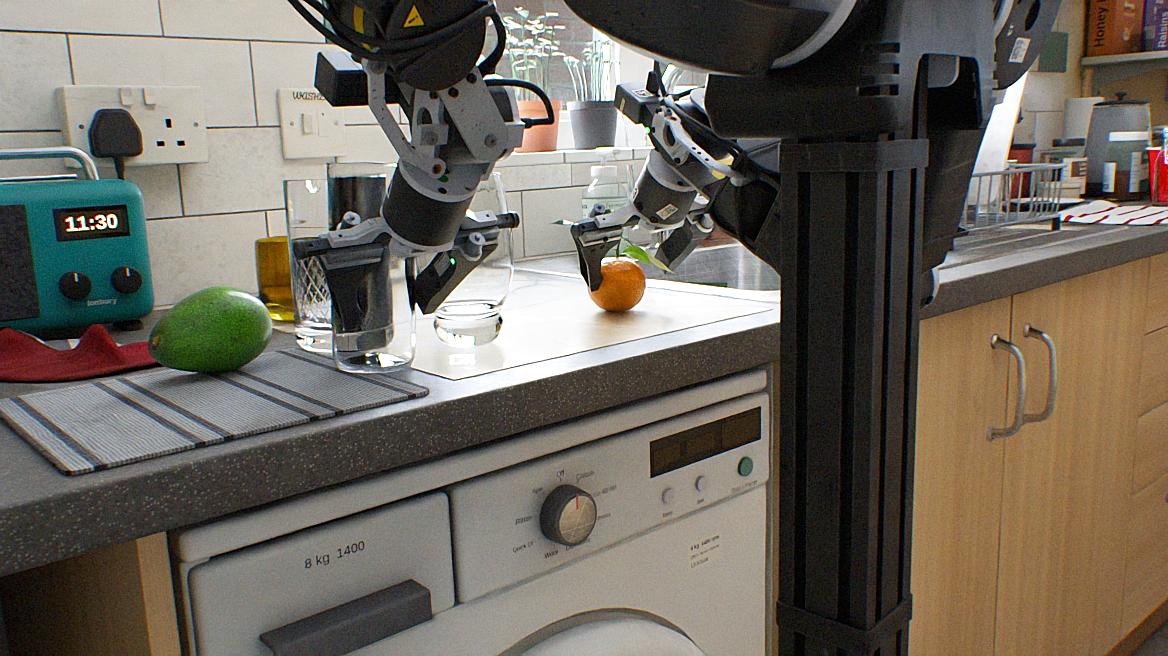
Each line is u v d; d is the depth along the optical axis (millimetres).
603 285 974
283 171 1209
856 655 582
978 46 541
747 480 985
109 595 658
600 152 1427
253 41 1168
